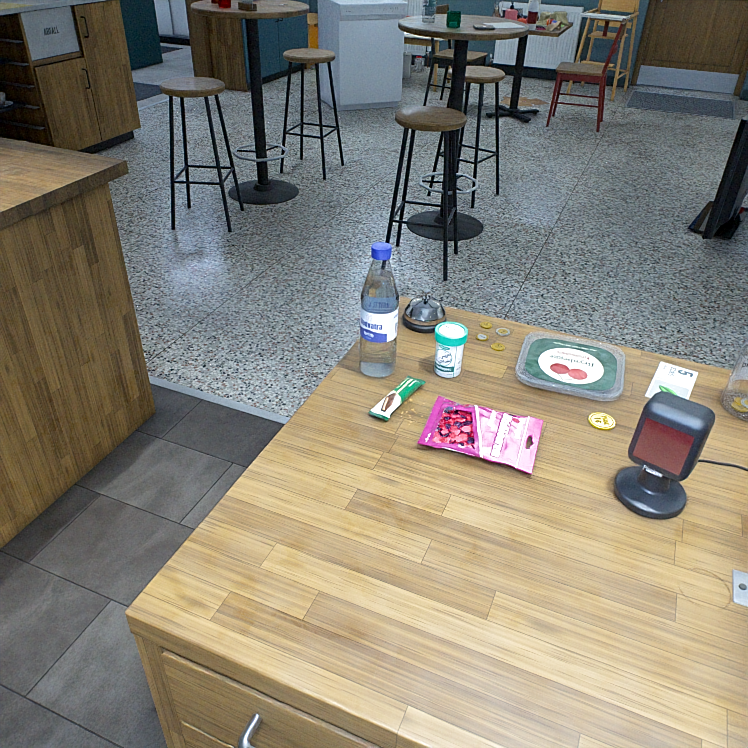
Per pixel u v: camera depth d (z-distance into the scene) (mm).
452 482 917
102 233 2018
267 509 869
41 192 1771
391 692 671
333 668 691
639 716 657
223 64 6615
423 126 3028
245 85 6639
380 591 769
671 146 5469
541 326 3069
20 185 1810
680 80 7180
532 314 3158
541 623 740
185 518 2069
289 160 4948
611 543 836
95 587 1855
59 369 1993
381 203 4282
